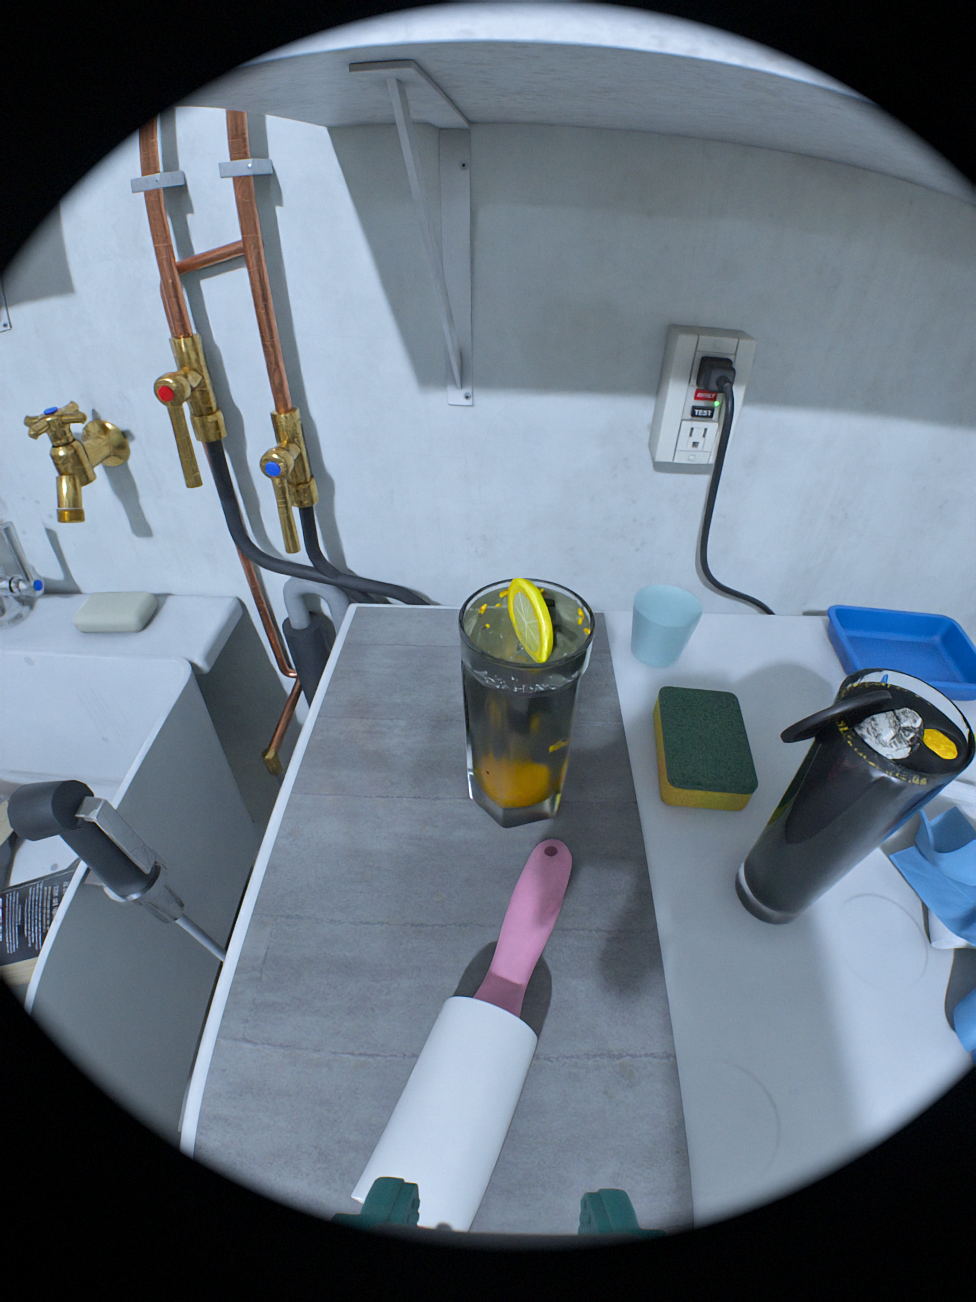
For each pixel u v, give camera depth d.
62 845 0.700
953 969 0.306
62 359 0.468
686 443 0.498
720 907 0.343
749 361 0.449
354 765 0.414
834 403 0.508
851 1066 0.268
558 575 0.646
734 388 0.465
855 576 0.647
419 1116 0.209
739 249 0.423
